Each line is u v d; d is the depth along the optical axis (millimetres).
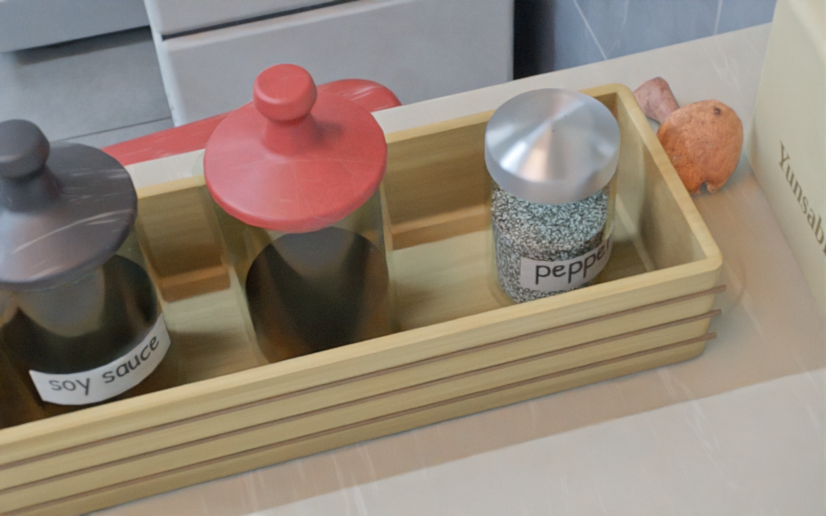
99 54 1722
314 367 409
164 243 480
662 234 469
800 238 482
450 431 451
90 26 1685
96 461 416
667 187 452
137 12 1688
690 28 978
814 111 450
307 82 381
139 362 423
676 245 457
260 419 423
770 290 484
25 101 1670
